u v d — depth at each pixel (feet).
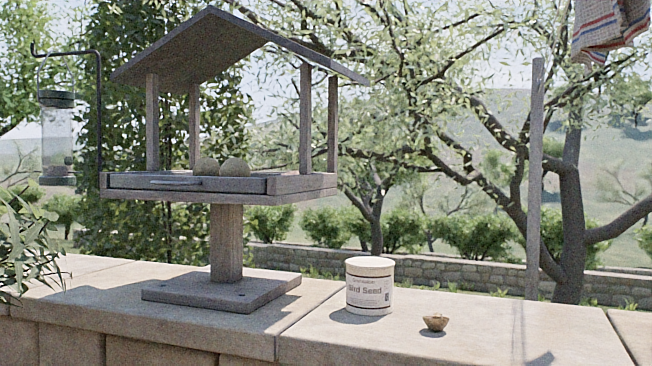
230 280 3.288
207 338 2.740
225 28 3.401
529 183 10.705
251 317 2.849
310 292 3.399
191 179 2.873
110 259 4.433
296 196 2.930
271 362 2.672
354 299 2.923
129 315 2.931
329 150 3.541
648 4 1.974
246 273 3.589
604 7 2.380
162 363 2.943
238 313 2.920
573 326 2.750
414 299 3.253
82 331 3.140
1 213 2.660
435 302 3.189
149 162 3.504
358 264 2.934
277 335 2.624
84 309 3.056
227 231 3.278
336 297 3.282
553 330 2.681
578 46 2.610
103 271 3.963
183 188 2.895
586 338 2.564
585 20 2.483
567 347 2.437
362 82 3.443
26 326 3.336
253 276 3.500
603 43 2.655
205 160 3.355
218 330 2.712
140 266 4.159
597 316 2.933
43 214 2.586
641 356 2.333
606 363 2.247
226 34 3.488
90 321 3.042
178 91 4.070
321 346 2.496
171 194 2.928
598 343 2.495
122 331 2.955
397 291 3.448
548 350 2.395
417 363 2.324
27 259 2.375
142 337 2.902
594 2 2.425
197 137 3.973
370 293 2.882
